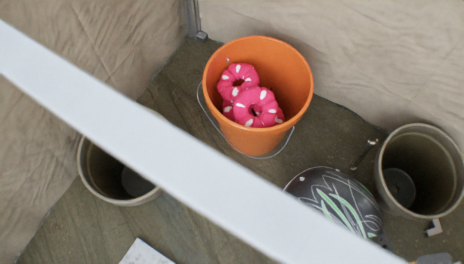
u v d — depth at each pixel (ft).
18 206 2.896
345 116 3.781
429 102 2.975
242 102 2.854
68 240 3.261
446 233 3.299
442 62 2.549
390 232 3.315
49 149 2.918
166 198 3.437
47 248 3.223
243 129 2.737
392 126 3.594
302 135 3.695
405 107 3.243
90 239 3.271
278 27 3.338
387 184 3.460
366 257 0.686
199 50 4.082
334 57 3.237
